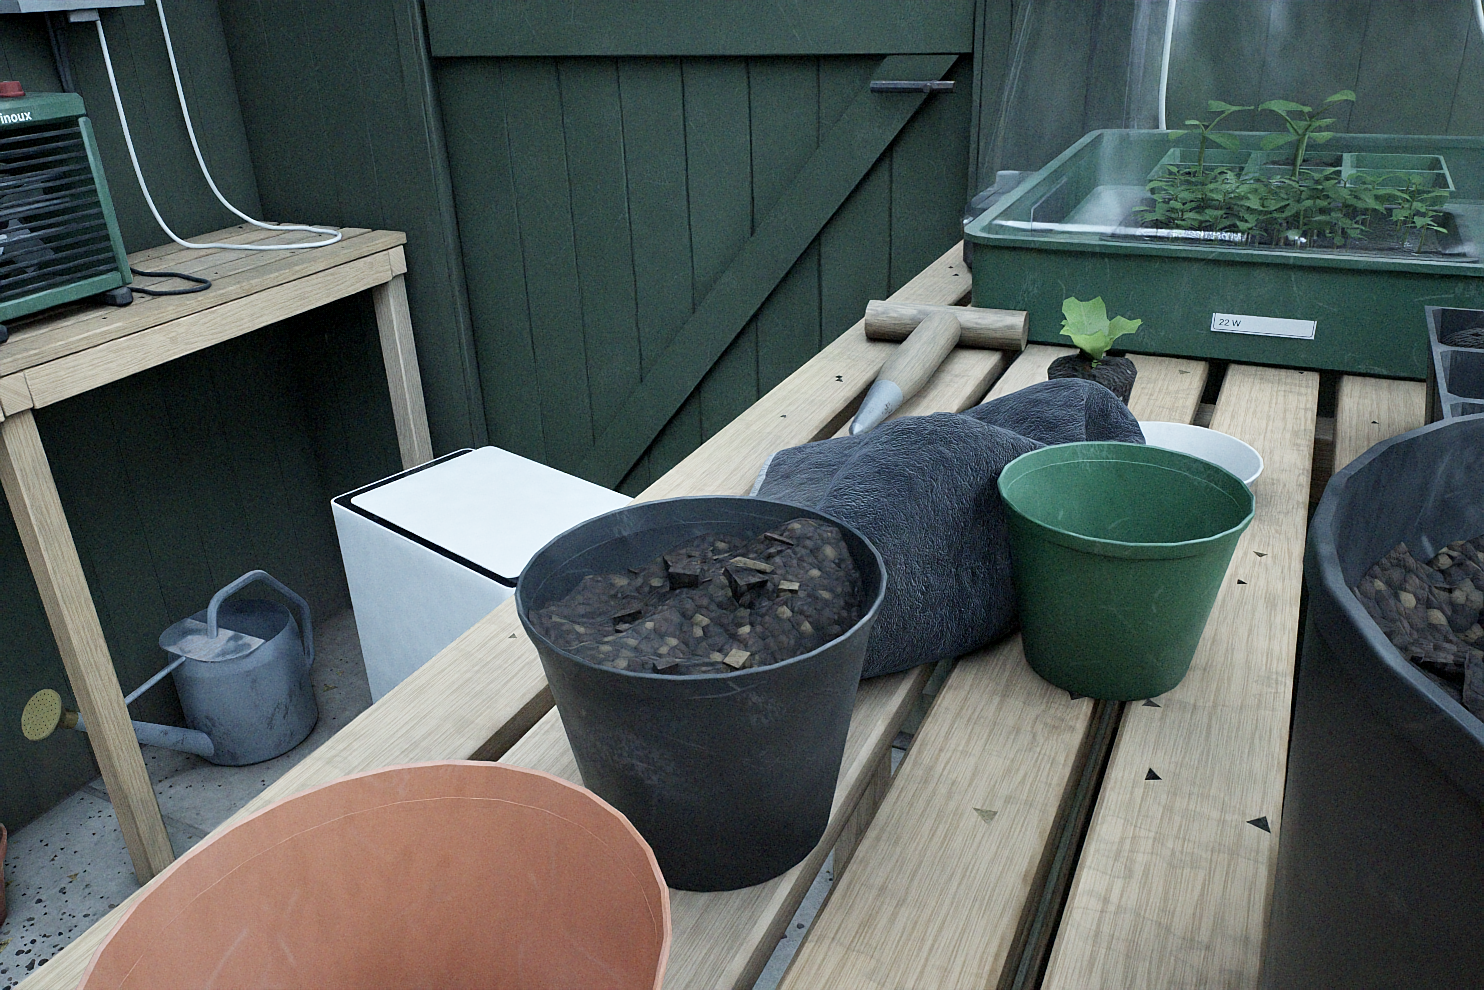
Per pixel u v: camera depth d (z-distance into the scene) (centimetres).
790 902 35.1
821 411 70.2
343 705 200.0
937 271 99.3
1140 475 45.6
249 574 186.5
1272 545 52.6
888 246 153.7
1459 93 116.9
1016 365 76.4
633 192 167.4
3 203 139.5
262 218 197.6
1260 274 71.6
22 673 171.2
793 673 30.0
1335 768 20.9
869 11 140.4
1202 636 46.0
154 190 178.4
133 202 175.5
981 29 134.3
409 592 161.3
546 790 26.0
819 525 36.9
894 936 32.7
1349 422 65.3
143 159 175.9
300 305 165.2
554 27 160.1
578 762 34.7
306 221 193.7
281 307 162.1
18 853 169.2
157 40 174.9
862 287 157.6
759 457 64.2
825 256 158.1
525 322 185.8
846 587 35.0
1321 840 21.8
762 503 38.5
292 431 211.1
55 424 169.8
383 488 167.7
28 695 172.6
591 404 187.0
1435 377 58.1
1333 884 21.3
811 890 156.0
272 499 209.3
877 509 42.9
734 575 34.2
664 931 21.6
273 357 204.5
